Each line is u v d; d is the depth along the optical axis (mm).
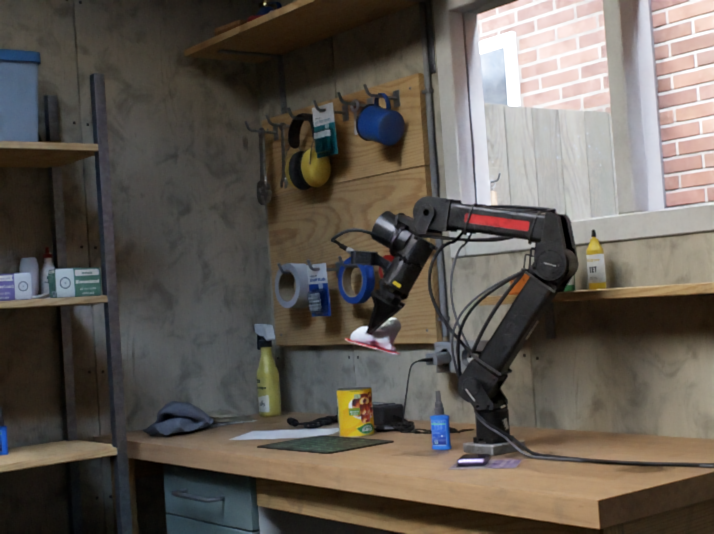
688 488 1650
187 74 3022
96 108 2537
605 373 2211
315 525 2374
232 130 3097
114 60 2894
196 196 3014
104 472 2802
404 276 2094
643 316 2134
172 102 2989
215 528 2396
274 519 2312
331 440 2351
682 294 1932
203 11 3066
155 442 2563
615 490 1589
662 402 2107
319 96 2923
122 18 2915
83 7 2851
